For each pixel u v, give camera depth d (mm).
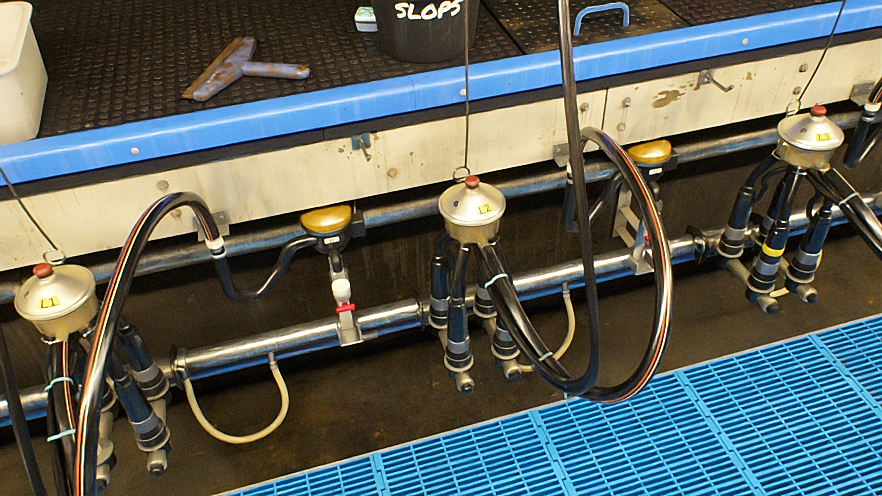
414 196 1683
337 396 2060
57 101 1422
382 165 1452
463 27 1460
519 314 1269
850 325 2042
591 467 1757
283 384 1735
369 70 1475
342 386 2086
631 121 1565
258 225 1615
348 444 1940
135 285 1776
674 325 2218
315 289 1957
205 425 1728
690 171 2081
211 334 1953
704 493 1677
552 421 1851
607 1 1690
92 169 1266
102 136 1236
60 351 1191
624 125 1564
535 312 2278
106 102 1413
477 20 1636
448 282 1577
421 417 1997
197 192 1370
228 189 1385
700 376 1924
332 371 2128
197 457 1925
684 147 1817
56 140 1231
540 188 1755
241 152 1329
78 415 882
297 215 1636
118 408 1552
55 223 1326
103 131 1248
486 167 1533
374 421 1992
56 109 1399
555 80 1410
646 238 1730
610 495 1686
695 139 1827
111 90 1448
